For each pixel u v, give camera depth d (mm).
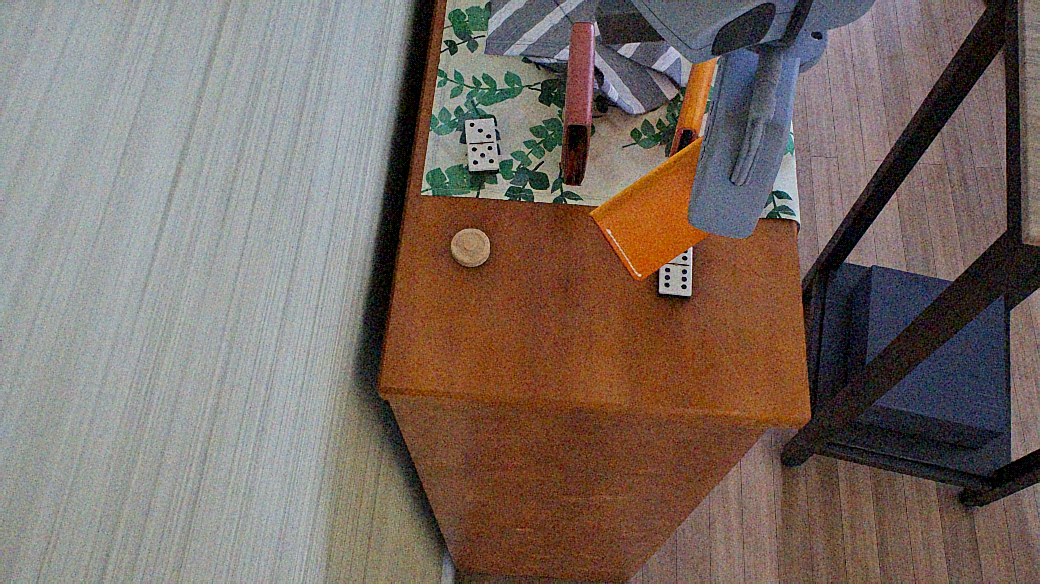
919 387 1530
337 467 646
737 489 1699
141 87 299
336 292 605
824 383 1638
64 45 251
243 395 426
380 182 736
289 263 488
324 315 575
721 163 427
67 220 259
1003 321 1587
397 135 801
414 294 701
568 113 671
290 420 512
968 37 1186
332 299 595
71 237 261
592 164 756
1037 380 1805
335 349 613
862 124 2083
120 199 290
